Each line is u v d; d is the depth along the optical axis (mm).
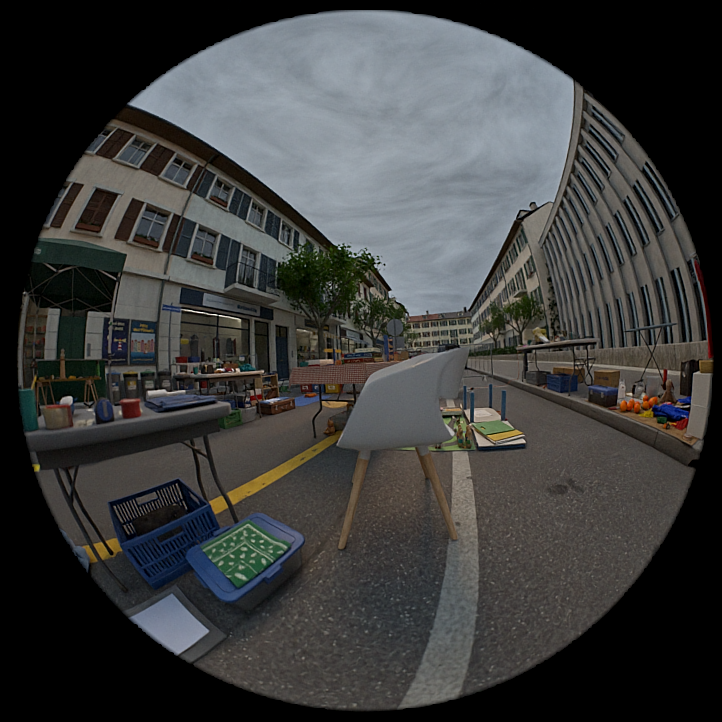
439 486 657
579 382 2302
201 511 460
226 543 408
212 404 624
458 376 643
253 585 274
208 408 560
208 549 349
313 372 1769
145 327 3777
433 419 589
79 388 966
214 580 237
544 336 2682
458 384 652
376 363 1841
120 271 1002
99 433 183
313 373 1768
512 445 1244
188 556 279
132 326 3330
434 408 590
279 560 398
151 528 299
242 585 257
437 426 593
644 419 485
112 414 246
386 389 592
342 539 605
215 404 626
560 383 2054
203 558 302
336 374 1685
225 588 226
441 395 599
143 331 3716
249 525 534
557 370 3094
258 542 457
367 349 1924
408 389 588
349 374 1643
